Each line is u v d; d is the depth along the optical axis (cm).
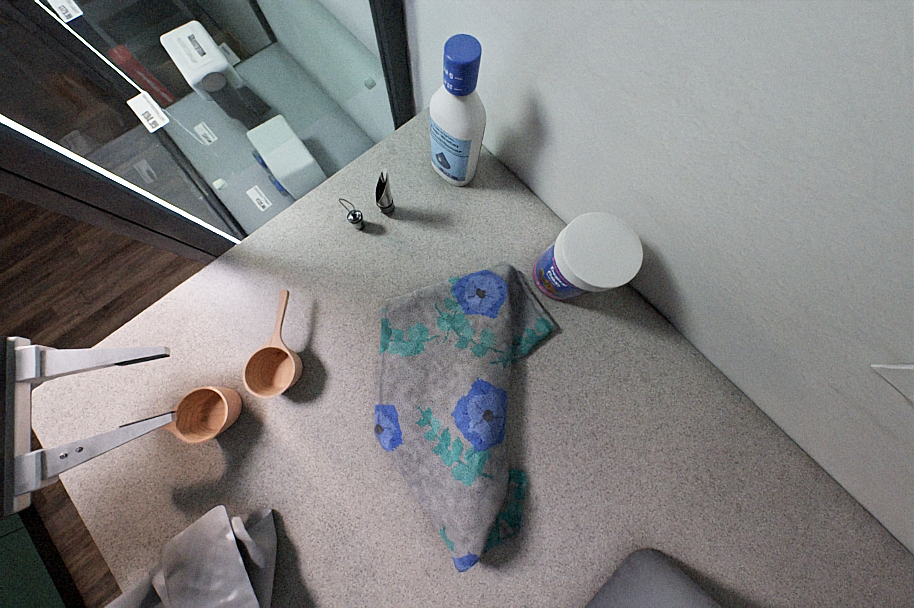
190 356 31.6
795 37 13.5
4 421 20.0
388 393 29.5
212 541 24.9
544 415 30.7
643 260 30.2
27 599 87.1
